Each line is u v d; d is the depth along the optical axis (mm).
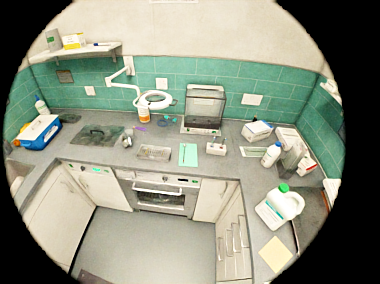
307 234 543
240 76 1032
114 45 888
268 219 621
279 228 626
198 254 1283
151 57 1025
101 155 970
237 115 1249
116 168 970
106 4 819
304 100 1062
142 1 800
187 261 1241
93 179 1126
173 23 871
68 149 1008
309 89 997
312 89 992
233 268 768
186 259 1253
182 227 1469
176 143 1055
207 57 978
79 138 1083
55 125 1109
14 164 927
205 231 1436
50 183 936
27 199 730
